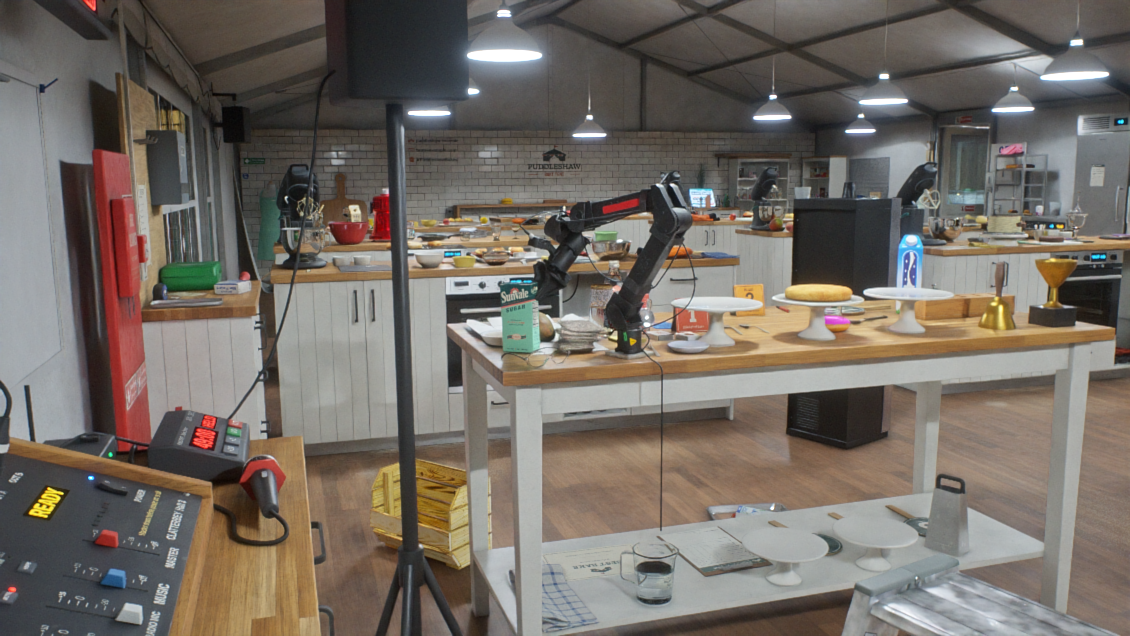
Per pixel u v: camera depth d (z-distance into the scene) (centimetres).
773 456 445.6
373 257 633.8
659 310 490.5
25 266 213.5
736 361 224.3
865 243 444.2
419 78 169.1
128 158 299.8
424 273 448.5
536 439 216.0
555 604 242.7
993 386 579.9
